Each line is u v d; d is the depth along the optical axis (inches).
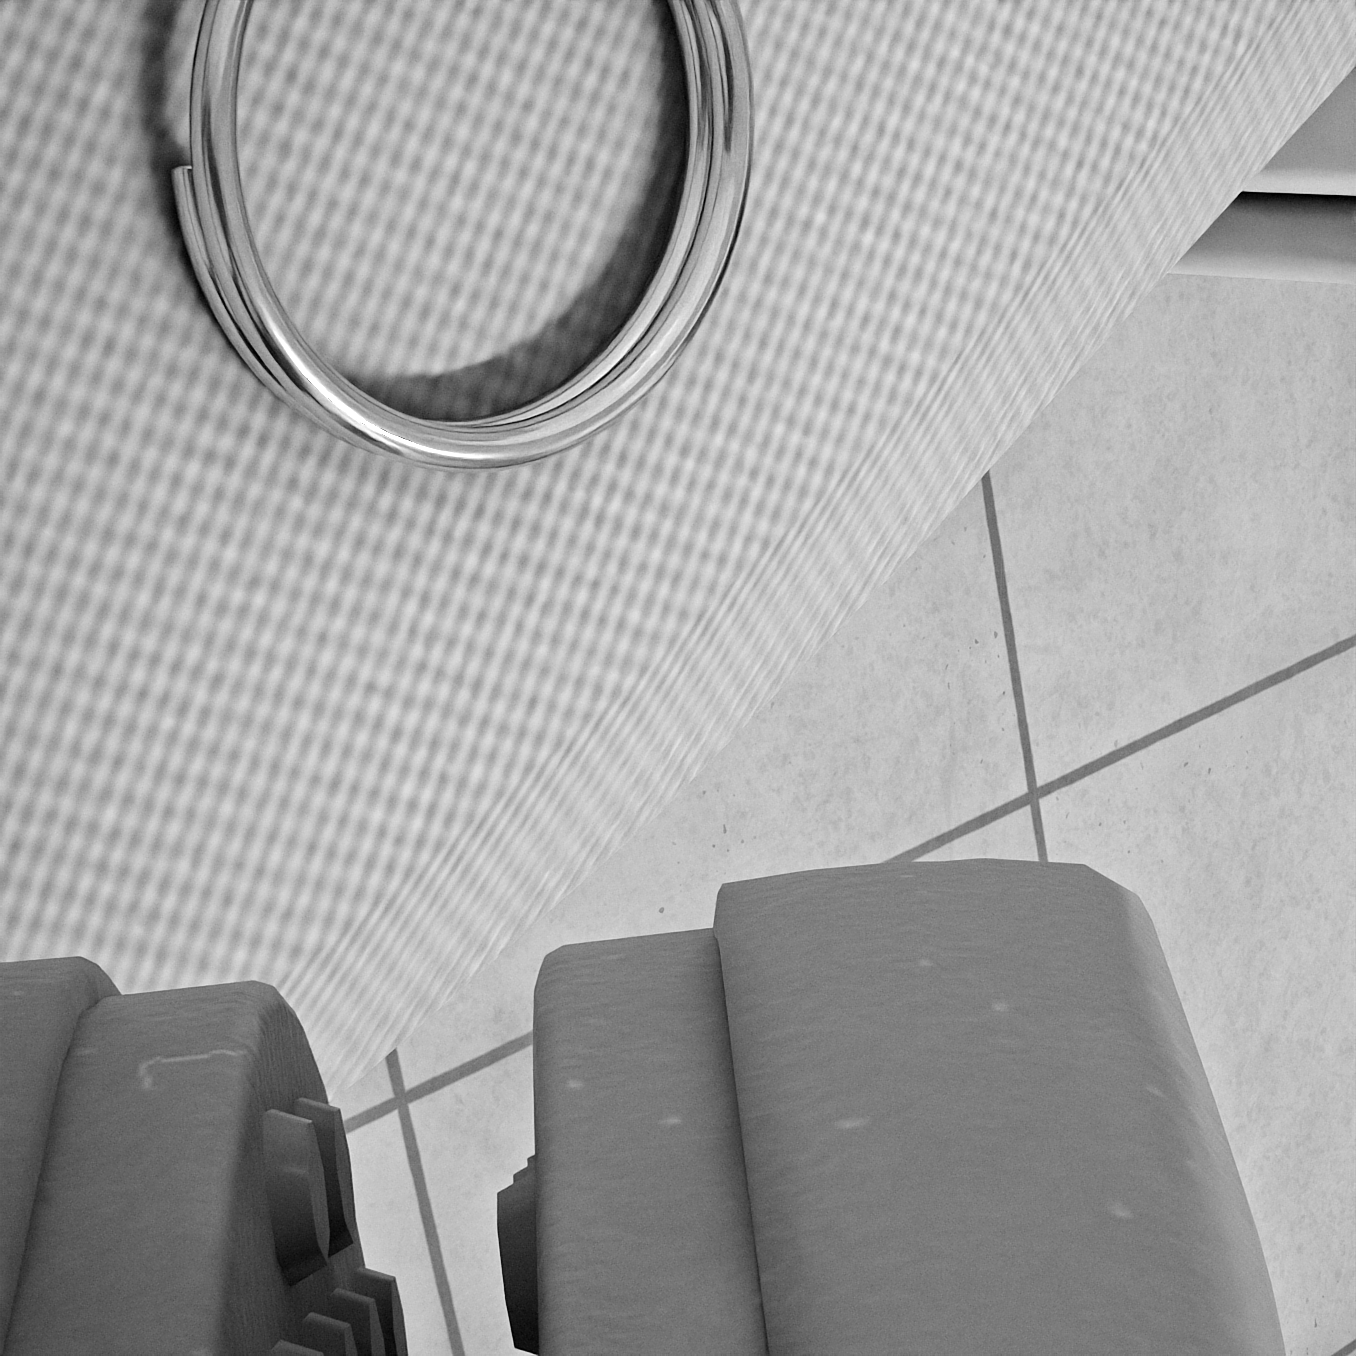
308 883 6.38
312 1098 2.80
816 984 2.45
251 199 6.12
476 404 6.51
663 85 6.71
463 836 6.62
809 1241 2.18
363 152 6.27
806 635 7.29
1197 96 7.71
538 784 6.74
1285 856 60.02
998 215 7.35
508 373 6.55
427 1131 48.48
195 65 5.87
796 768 52.31
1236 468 58.02
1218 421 57.60
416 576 6.47
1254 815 59.35
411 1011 6.72
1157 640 57.23
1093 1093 2.34
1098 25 7.48
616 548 6.78
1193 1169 2.30
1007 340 7.46
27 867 5.98
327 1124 2.67
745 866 51.86
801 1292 2.13
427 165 6.37
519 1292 2.32
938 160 7.22
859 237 7.10
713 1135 2.33
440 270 6.42
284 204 6.17
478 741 6.61
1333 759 60.56
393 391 6.38
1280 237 23.97
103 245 5.93
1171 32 7.63
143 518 6.05
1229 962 59.37
